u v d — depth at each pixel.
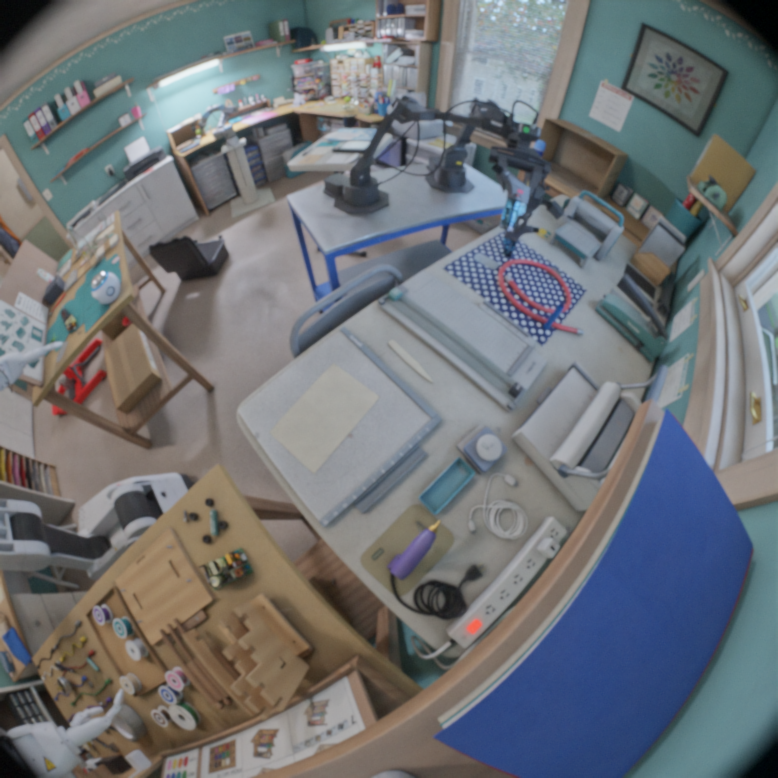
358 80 1.628
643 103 0.598
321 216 0.873
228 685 0.297
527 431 0.554
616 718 0.070
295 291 1.733
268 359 1.529
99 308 0.706
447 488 0.559
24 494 0.705
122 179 1.507
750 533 0.124
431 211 0.890
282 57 1.541
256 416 0.607
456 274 0.799
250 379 1.479
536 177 0.481
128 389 1.112
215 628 0.378
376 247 1.909
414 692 0.345
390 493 0.558
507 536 0.509
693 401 0.387
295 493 0.554
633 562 0.120
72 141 0.785
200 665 0.323
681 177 0.750
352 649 0.383
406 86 1.477
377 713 0.293
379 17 0.937
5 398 1.002
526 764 0.065
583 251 0.798
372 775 0.077
